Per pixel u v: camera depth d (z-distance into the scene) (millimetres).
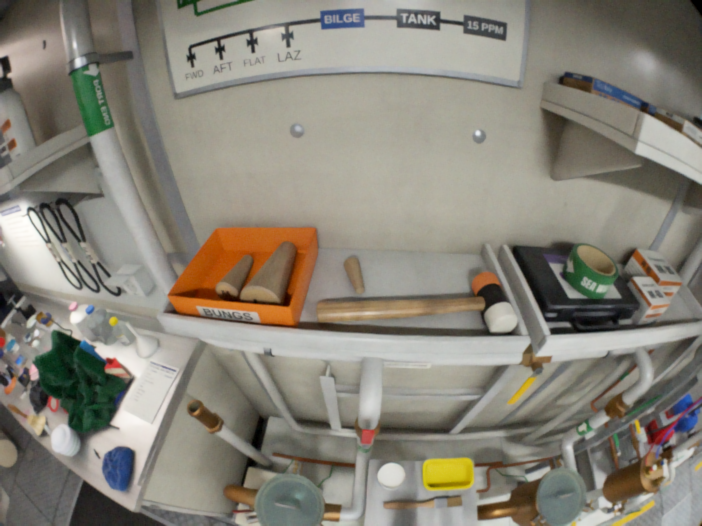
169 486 611
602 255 370
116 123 413
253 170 472
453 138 392
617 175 355
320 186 481
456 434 1174
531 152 378
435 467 607
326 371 927
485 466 1070
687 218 343
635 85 237
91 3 233
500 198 445
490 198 449
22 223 628
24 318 950
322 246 570
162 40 306
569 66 267
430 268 506
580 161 306
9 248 760
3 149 300
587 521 677
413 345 358
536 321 365
